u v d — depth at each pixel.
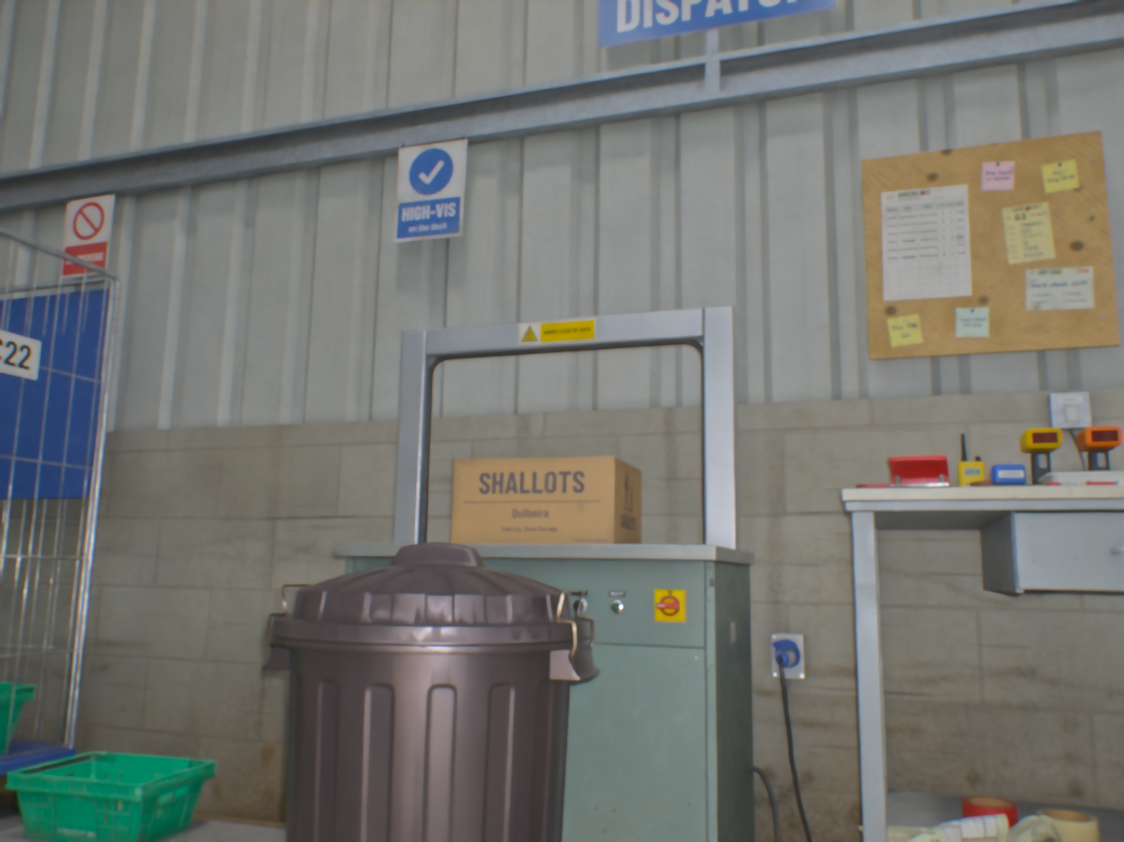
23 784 2.261
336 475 2.866
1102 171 2.275
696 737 1.785
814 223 2.565
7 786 2.269
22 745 2.931
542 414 2.673
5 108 3.765
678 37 2.806
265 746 2.791
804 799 2.276
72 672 2.948
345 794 1.334
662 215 2.747
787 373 2.521
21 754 2.741
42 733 3.074
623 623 1.868
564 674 1.438
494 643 1.341
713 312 2.141
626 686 1.846
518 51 3.006
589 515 2.046
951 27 2.525
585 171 2.855
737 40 2.747
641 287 2.702
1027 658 2.169
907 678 2.245
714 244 2.650
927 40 2.541
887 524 2.055
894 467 1.817
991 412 2.282
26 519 3.251
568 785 1.851
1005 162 2.353
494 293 2.863
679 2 2.746
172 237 3.322
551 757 1.442
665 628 1.839
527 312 2.810
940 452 2.305
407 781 1.317
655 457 2.542
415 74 3.091
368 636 1.323
